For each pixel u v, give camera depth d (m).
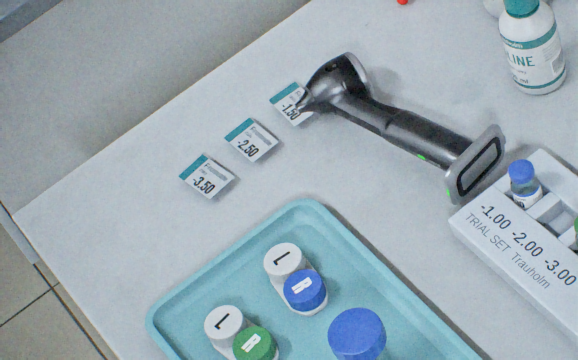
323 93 1.243
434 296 1.128
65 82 1.657
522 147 1.201
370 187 1.216
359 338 1.038
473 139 1.220
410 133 1.193
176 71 1.748
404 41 1.316
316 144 1.263
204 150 1.294
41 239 1.277
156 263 1.224
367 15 1.351
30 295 2.438
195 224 1.241
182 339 1.160
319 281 1.137
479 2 1.323
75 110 1.688
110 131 1.737
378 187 1.214
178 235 1.238
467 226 1.138
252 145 1.270
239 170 1.267
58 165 1.717
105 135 1.736
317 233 1.194
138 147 1.318
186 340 1.159
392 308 1.127
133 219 1.263
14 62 1.599
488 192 1.154
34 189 1.715
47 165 1.707
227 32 1.763
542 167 1.156
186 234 1.236
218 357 1.140
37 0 1.561
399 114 1.208
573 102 1.217
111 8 1.639
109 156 1.321
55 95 1.658
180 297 1.180
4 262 2.502
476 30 1.301
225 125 1.307
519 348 1.078
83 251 1.255
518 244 1.114
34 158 1.689
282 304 1.157
